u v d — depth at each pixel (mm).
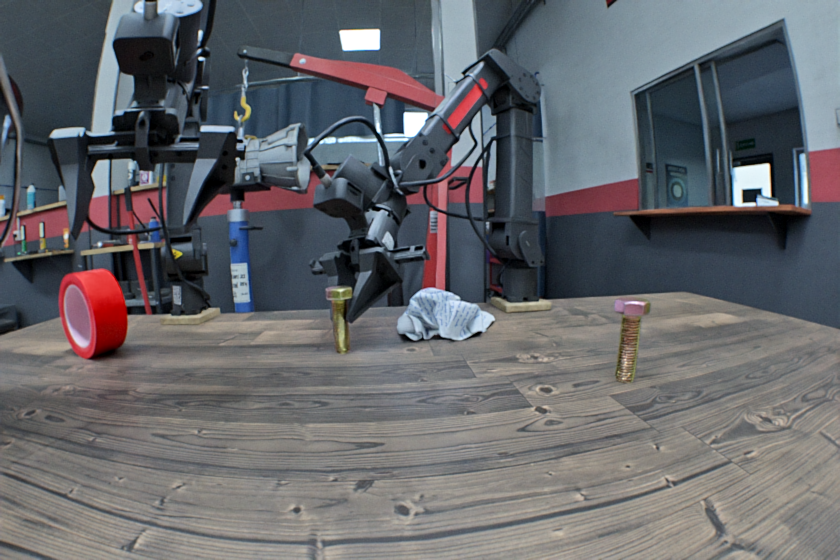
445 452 201
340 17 3975
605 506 140
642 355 338
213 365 343
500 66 490
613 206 2657
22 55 2434
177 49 199
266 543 124
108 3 2383
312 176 2180
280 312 615
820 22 678
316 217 2223
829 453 116
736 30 1142
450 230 2251
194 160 255
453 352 387
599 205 2860
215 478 165
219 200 2128
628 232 2491
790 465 123
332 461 192
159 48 173
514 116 531
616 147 2510
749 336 355
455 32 2049
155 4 151
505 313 569
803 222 1040
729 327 404
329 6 3681
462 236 2265
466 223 2255
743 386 230
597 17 2355
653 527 119
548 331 454
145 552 102
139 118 201
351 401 272
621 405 239
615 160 2550
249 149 1551
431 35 4605
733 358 294
